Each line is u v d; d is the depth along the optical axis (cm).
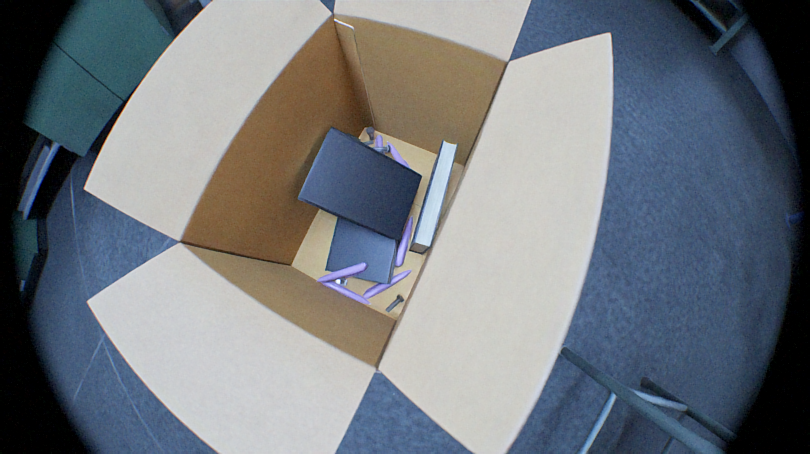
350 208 46.2
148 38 56.4
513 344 14.7
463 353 16.9
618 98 69.0
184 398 12.8
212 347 17.4
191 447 44.7
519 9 25.2
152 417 45.9
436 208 46.0
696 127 67.7
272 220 43.6
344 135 46.0
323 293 45.4
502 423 12.3
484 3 26.3
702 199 60.4
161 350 14.7
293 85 33.7
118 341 12.8
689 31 87.2
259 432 13.5
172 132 22.2
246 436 12.9
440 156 47.9
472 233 21.7
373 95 50.4
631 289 54.9
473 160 26.0
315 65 35.9
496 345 15.5
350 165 46.4
